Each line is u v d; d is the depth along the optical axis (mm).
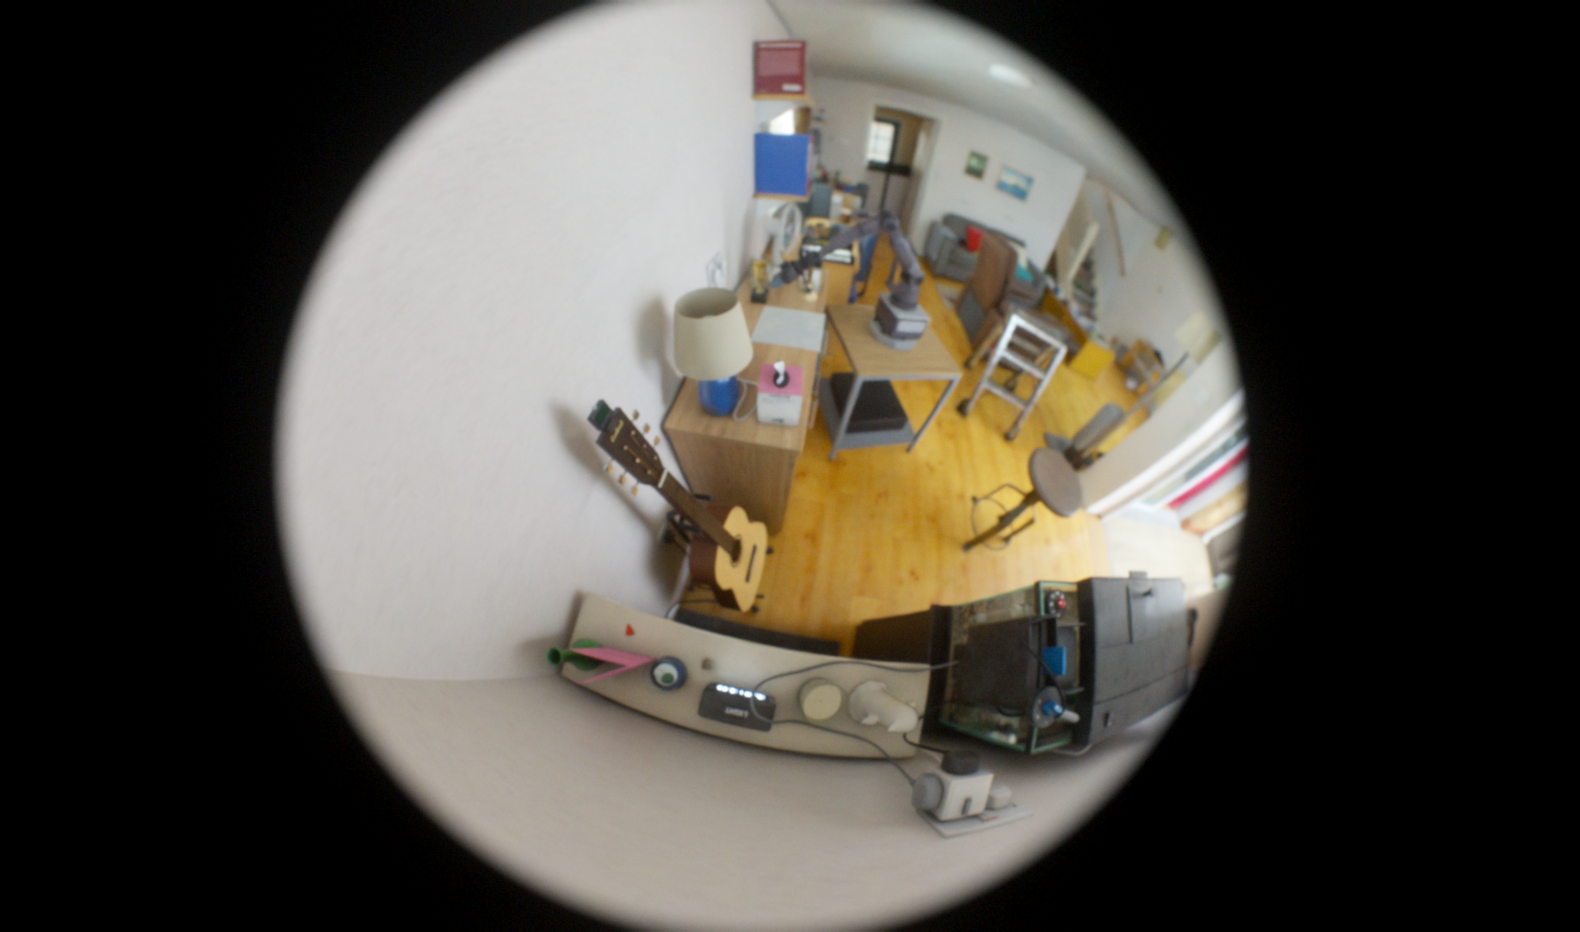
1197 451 643
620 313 563
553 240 331
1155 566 1167
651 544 956
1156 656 209
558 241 341
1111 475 1281
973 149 2033
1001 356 1883
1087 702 226
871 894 80
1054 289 2858
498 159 179
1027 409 1596
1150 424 956
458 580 277
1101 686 224
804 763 384
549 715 304
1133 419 2028
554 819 114
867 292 2774
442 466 252
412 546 209
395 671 150
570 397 481
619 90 269
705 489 1199
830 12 452
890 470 1696
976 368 2213
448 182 139
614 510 702
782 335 1074
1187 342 624
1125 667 225
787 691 471
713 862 122
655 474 589
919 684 461
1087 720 207
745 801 242
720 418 872
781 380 760
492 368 305
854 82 1786
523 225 269
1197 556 1072
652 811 181
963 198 2641
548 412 434
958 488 1628
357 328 113
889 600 1321
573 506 540
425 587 223
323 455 99
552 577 488
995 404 1999
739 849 147
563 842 92
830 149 2636
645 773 255
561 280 379
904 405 1958
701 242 831
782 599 1342
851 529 1518
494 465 339
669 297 747
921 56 738
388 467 178
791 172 1048
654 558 996
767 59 583
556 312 393
